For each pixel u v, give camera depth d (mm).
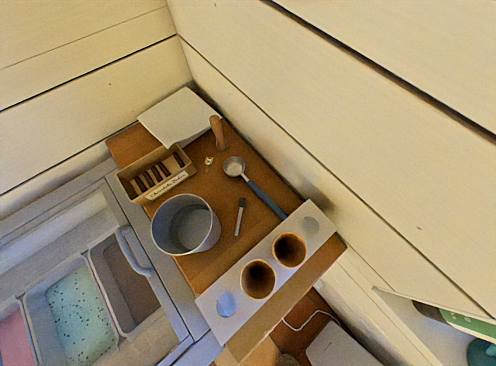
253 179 428
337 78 173
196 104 470
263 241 288
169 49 424
